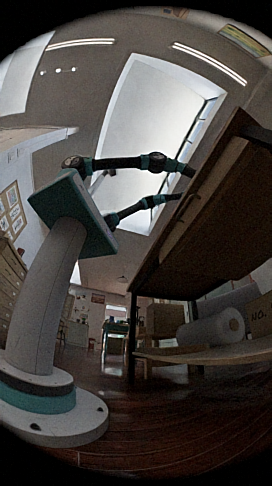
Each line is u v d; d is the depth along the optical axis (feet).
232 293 3.808
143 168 2.374
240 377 1.584
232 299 3.704
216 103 4.484
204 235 1.556
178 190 8.059
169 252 1.847
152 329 3.597
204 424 0.490
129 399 1.241
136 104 5.409
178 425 0.549
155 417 0.742
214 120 4.802
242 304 3.403
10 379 0.299
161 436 0.385
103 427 0.403
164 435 0.398
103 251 2.408
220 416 0.560
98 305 18.478
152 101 5.523
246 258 1.952
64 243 1.537
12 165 3.457
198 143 5.861
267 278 6.020
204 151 6.174
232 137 0.971
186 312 11.893
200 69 2.781
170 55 2.295
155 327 3.593
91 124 4.940
